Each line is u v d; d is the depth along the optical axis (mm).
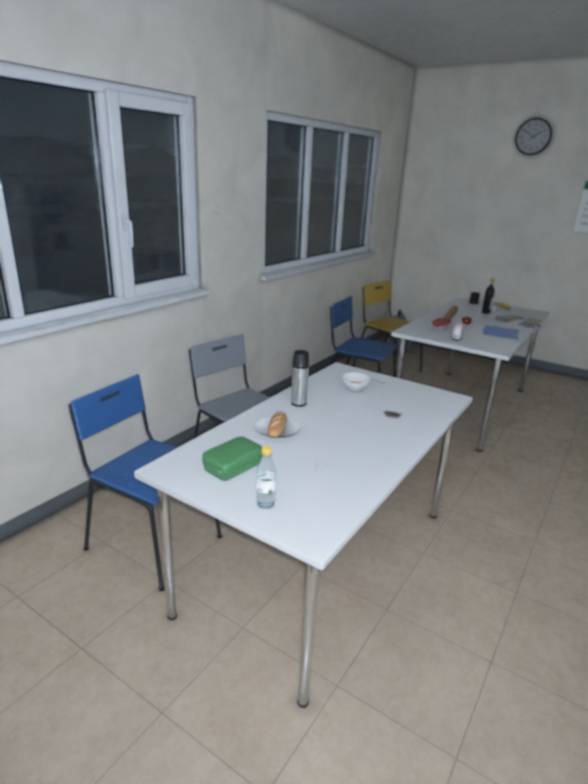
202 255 3207
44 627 2104
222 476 1815
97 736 1715
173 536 2649
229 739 1723
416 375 4903
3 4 1967
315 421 2294
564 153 4498
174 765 1641
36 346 2443
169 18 2580
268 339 4059
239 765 1649
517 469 3394
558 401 4463
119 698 1839
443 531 2773
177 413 3395
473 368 5145
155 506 2874
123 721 1764
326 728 1770
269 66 3267
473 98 4751
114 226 2656
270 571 2447
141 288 2880
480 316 4134
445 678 1963
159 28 2548
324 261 4470
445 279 5425
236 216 3375
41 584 2316
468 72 4707
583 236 4615
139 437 3163
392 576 2449
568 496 3127
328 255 4545
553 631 2188
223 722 1774
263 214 3602
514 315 4126
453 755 1704
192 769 1633
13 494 2546
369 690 1906
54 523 2706
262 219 3607
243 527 1613
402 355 3694
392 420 2334
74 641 2049
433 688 1923
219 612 2210
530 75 4456
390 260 5637
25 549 2518
